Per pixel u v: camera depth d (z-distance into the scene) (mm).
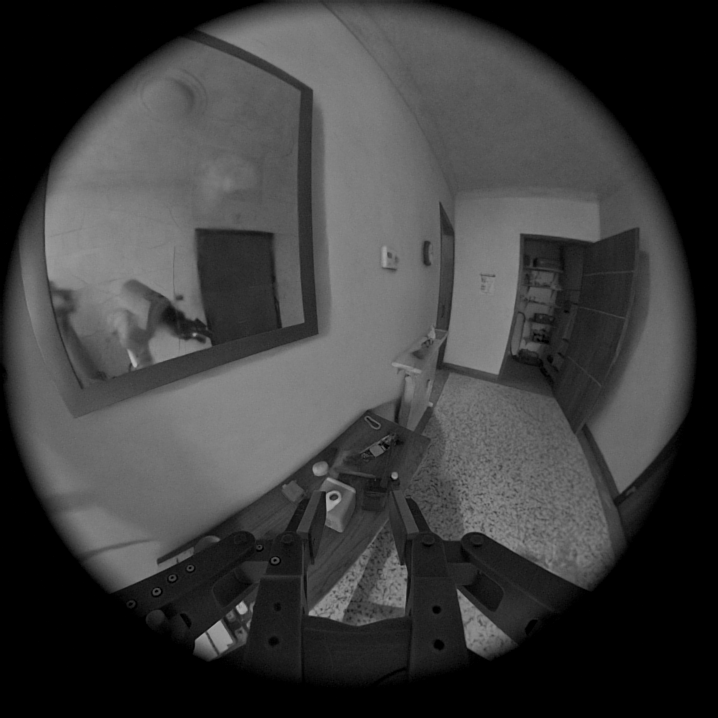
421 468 1097
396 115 499
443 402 1834
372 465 468
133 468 135
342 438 581
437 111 601
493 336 2066
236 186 195
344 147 351
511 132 536
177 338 189
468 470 990
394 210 624
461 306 2285
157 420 181
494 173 1124
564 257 1622
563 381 1332
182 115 79
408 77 373
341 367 543
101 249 82
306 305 363
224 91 93
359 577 451
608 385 661
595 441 629
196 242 181
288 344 377
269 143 199
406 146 622
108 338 110
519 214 1360
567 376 1265
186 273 182
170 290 170
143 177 90
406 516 56
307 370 435
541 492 600
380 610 281
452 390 2038
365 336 618
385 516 314
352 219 449
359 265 516
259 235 253
